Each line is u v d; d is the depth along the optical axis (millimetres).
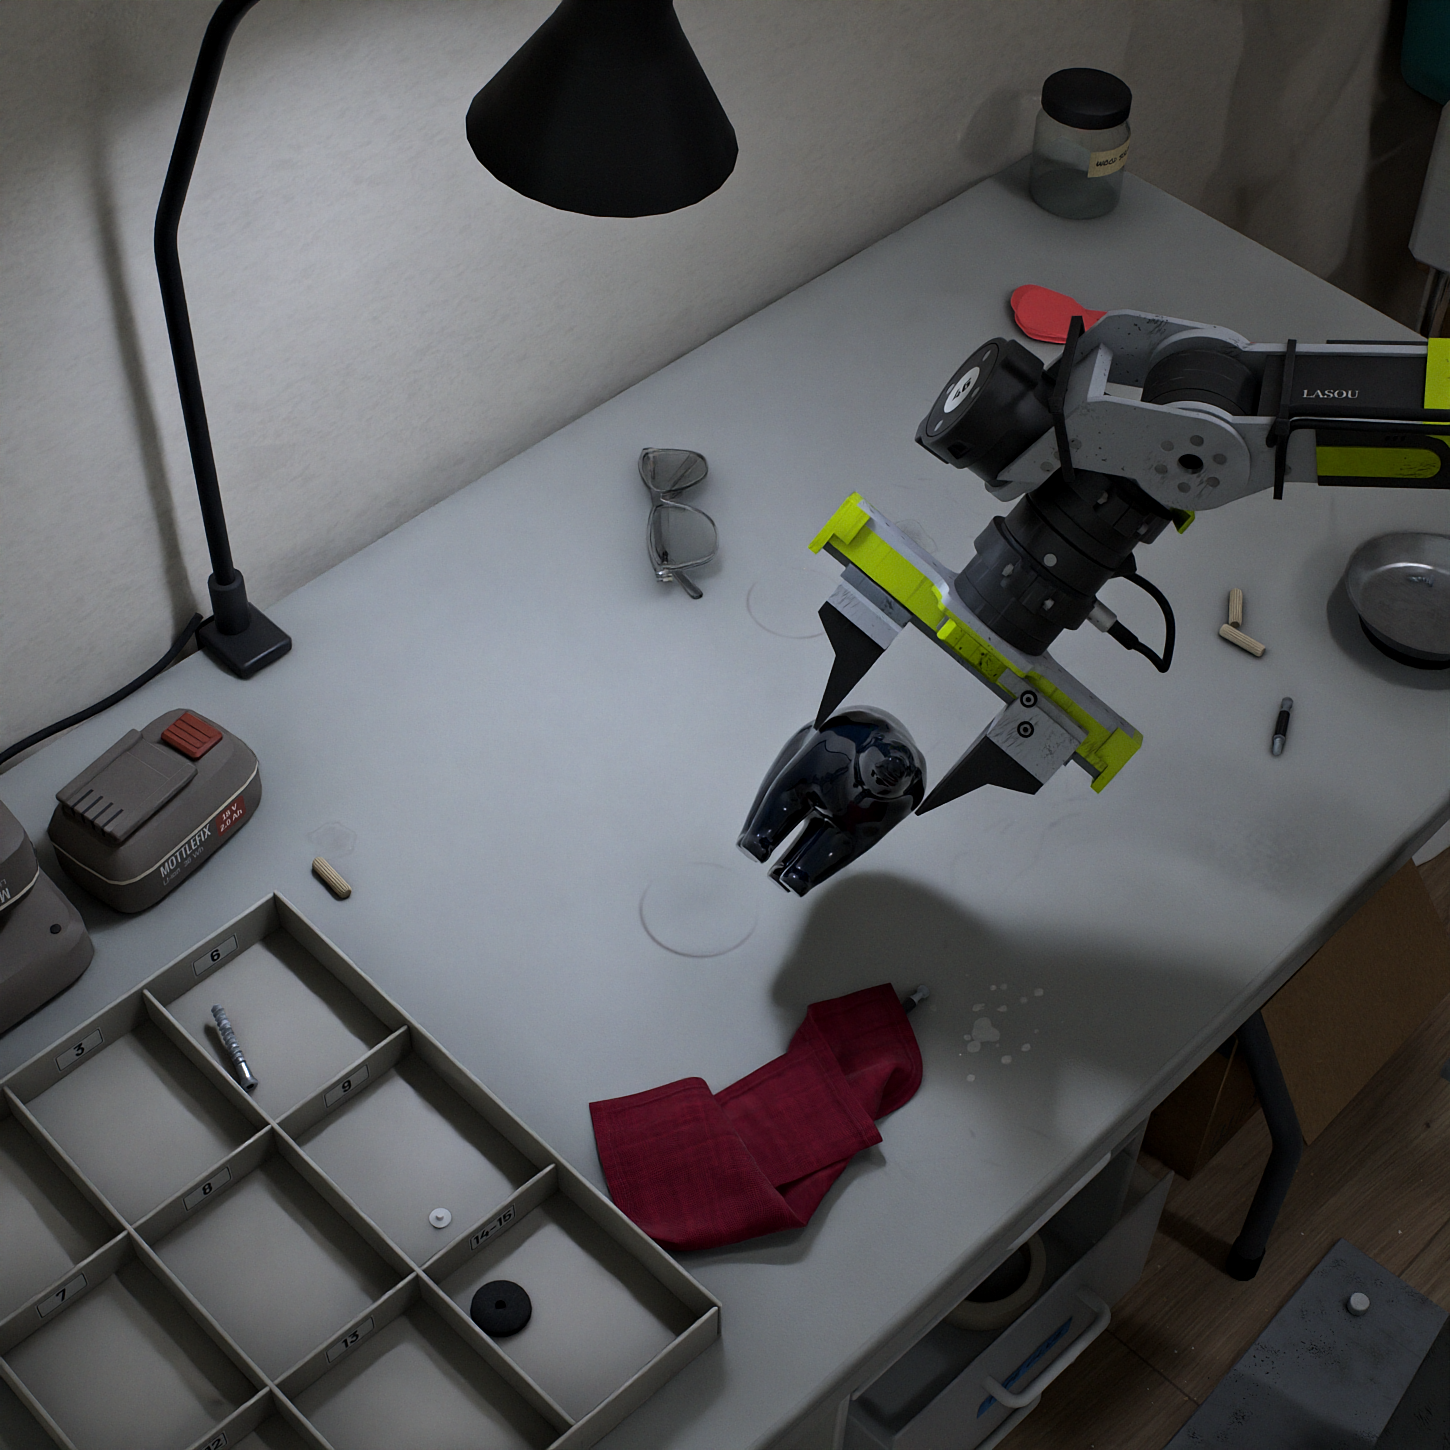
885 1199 1142
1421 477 984
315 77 1229
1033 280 1652
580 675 1379
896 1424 1622
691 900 1267
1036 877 1281
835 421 1540
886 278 1649
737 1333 1090
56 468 1253
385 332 1389
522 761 1333
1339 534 1476
